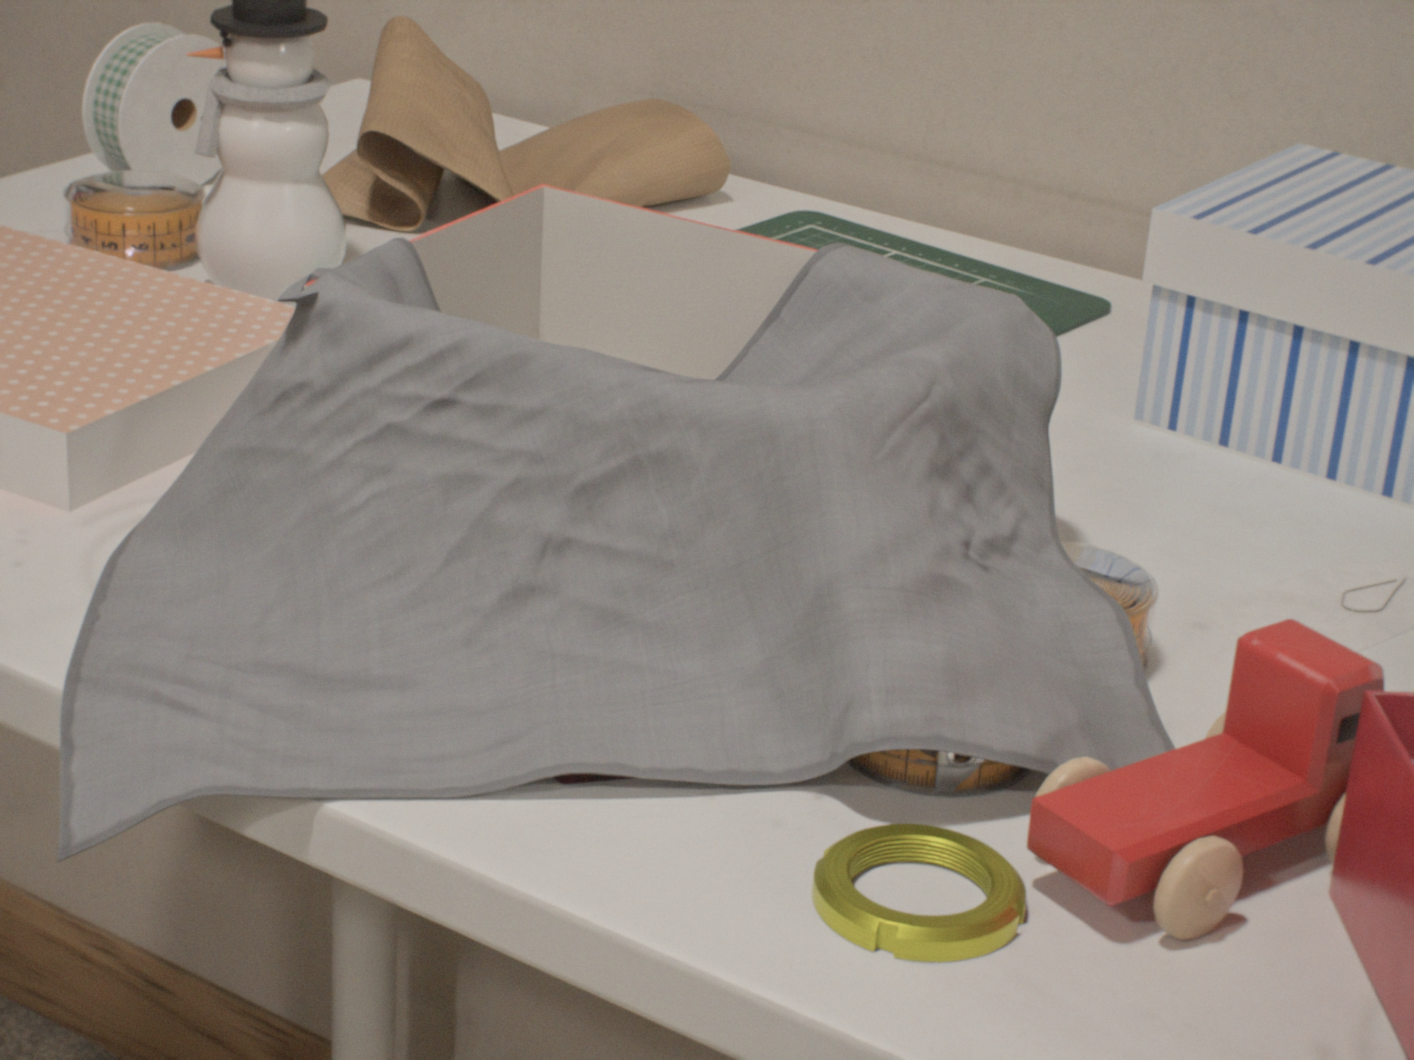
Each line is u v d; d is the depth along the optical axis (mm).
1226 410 1043
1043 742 782
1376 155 1169
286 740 794
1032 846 737
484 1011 1679
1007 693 782
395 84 1226
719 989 699
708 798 781
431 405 848
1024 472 874
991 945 714
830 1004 689
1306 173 1088
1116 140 1238
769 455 795
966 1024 685
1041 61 1247
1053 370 900
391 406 855
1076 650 831
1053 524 880
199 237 1120
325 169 1313
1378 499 1014
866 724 762
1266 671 755
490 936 743
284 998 1789
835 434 791
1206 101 1207
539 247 995
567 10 1394
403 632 842
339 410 865
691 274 967
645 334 986
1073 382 1108
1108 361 1133
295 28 1081
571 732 786
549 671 819
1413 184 1082
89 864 1865
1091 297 1198
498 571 836
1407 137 1159
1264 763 758
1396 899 693
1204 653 887
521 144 1321
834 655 777
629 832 761
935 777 790
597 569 823
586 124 1308
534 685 816
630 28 1375
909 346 895
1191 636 898
